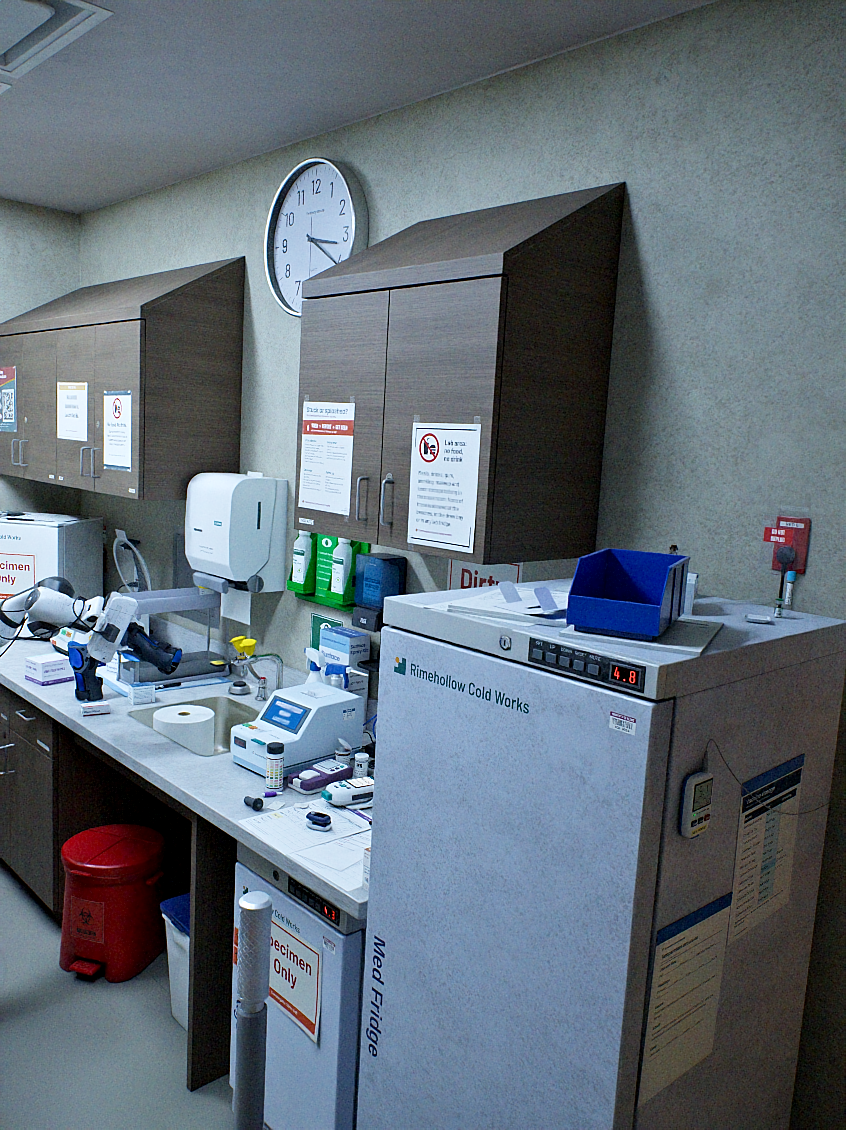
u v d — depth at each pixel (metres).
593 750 1.364
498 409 1.945
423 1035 1.686
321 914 2.033
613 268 2.143
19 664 3.454
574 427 2.127
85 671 3.043
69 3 2.210
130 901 2.943
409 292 2.100
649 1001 1.394
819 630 1.629
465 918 1.587
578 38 2.169
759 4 1.874
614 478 2.199
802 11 1.812
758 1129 1.761
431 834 1.639
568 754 1.400
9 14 2.194
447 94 2.530
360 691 2.878
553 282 2.006
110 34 2.294
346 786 2.304
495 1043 1.550
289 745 2.446
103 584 4.351
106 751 2.687
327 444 2.356
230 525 3.051
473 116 2.464
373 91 2.576
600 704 1.350
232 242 3.365
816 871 1.778
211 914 2.447
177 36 2.284
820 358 1.825
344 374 2.291
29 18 2.210
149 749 2.631
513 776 1.485
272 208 3.065
